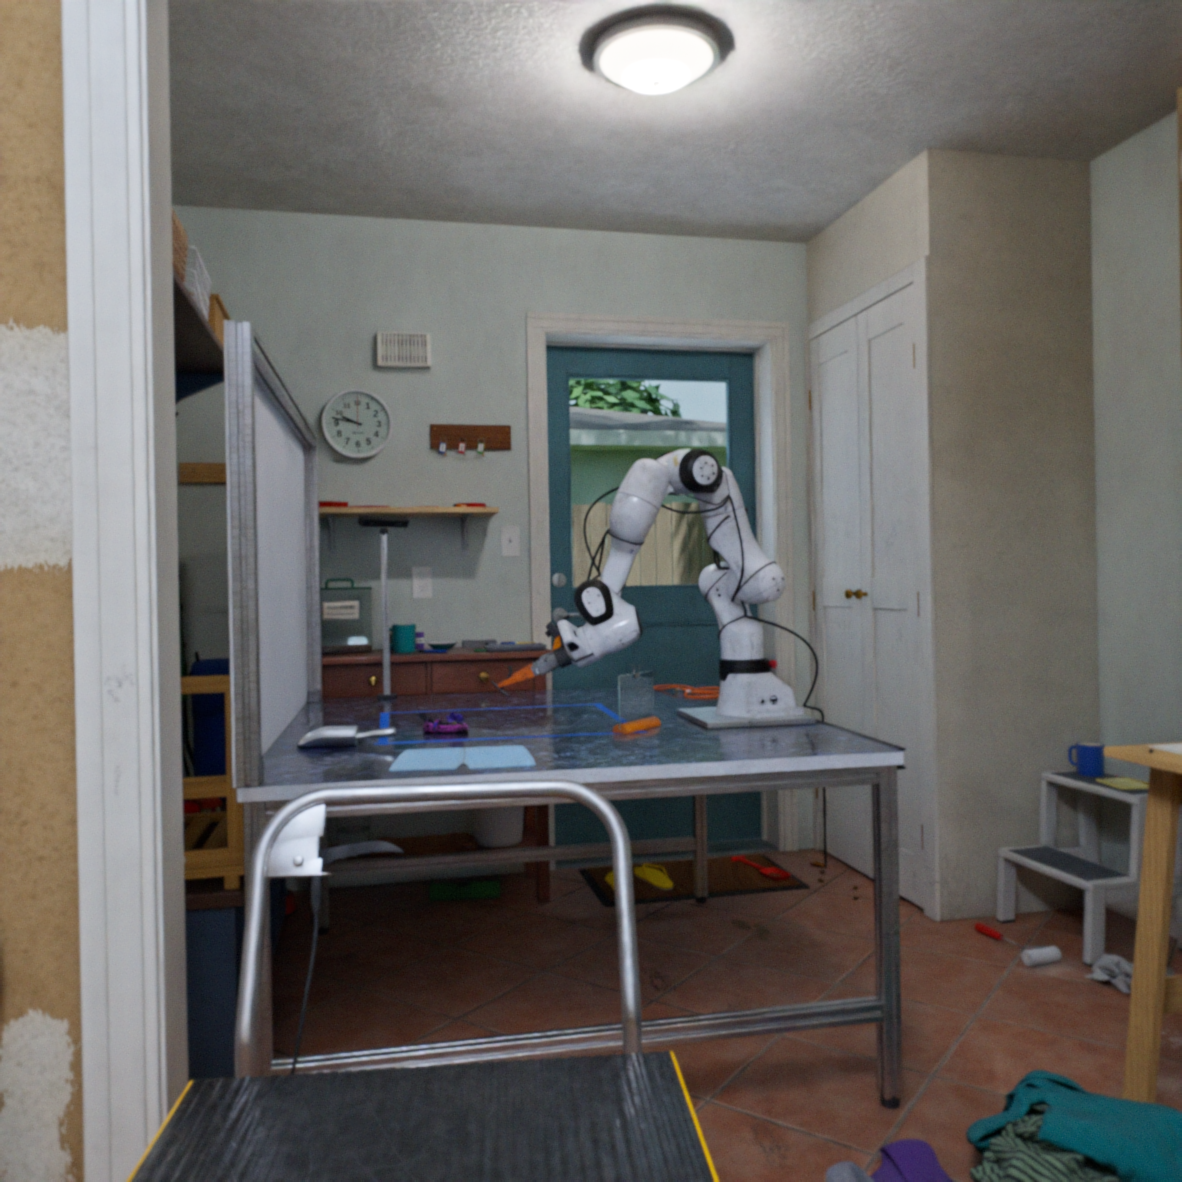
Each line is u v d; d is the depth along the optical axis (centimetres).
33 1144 100.0
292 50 249.2
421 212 359.4
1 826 99.4
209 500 350.7
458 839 346.6
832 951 289.7
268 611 224.8
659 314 386.9
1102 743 324.9
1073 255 323.9
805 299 400.2
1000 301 318.1
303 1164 78.5
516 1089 89.5
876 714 350.6
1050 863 294.9
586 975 275.3
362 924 320.1
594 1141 81.0
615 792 192.6
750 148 310.9
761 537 409.5
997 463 317.7
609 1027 194.6
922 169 315.3
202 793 208.1
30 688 100.0
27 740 99.9
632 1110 85.7
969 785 315.4
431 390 367.7
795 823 397.0
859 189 345.4
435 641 367.8
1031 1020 242.6
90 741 99.6
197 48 247.5
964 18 240.4
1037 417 320.9
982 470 316.5
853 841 367.7
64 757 100.7
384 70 259.7
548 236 377.3
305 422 281.7
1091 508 325.3
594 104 280.3
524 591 375.1
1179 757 182.3
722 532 246.1
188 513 349.2
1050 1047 228.6
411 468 366.0
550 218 367.6
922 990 261.3
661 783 194.2
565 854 326.7
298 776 188.0
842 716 376.3
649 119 290.1
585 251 380.5
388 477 364.2
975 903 315.8
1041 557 321.2
